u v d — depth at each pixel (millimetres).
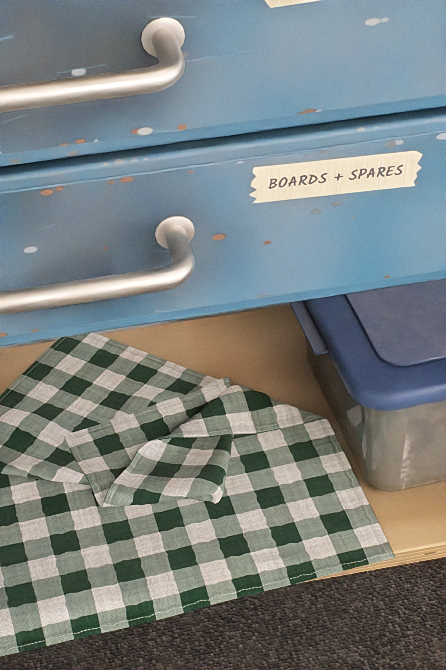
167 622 1370
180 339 1369
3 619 1114
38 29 574
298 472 1226
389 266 688
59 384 1322
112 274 658
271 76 609
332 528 1175
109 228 641
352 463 1234
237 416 1266
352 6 596
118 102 602
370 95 625
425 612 1370
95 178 624
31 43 577
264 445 1252
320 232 667
